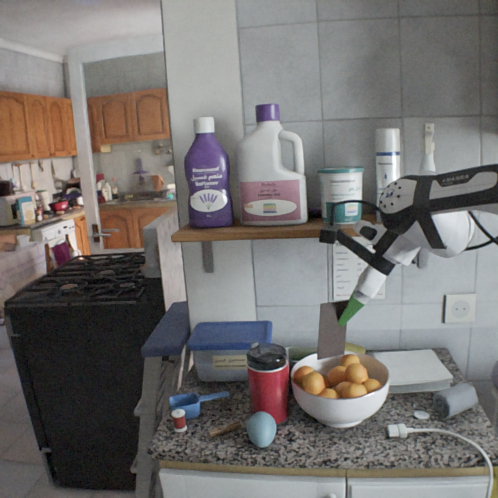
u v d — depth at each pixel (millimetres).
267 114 1012
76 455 1843
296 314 1255
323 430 902
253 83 1116
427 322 1203
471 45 1010
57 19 3913
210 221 1086
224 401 1039
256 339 1106
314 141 1130
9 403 2638
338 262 1196
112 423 1790
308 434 893
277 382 900
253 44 1090
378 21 1031
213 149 1052
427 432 858
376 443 844
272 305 1258
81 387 1753
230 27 1087
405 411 939
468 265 1147
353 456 813
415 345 1225
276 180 1028
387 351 1224
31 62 4836
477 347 1199
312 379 873
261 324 1197
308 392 870
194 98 1147
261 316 1272
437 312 1192
